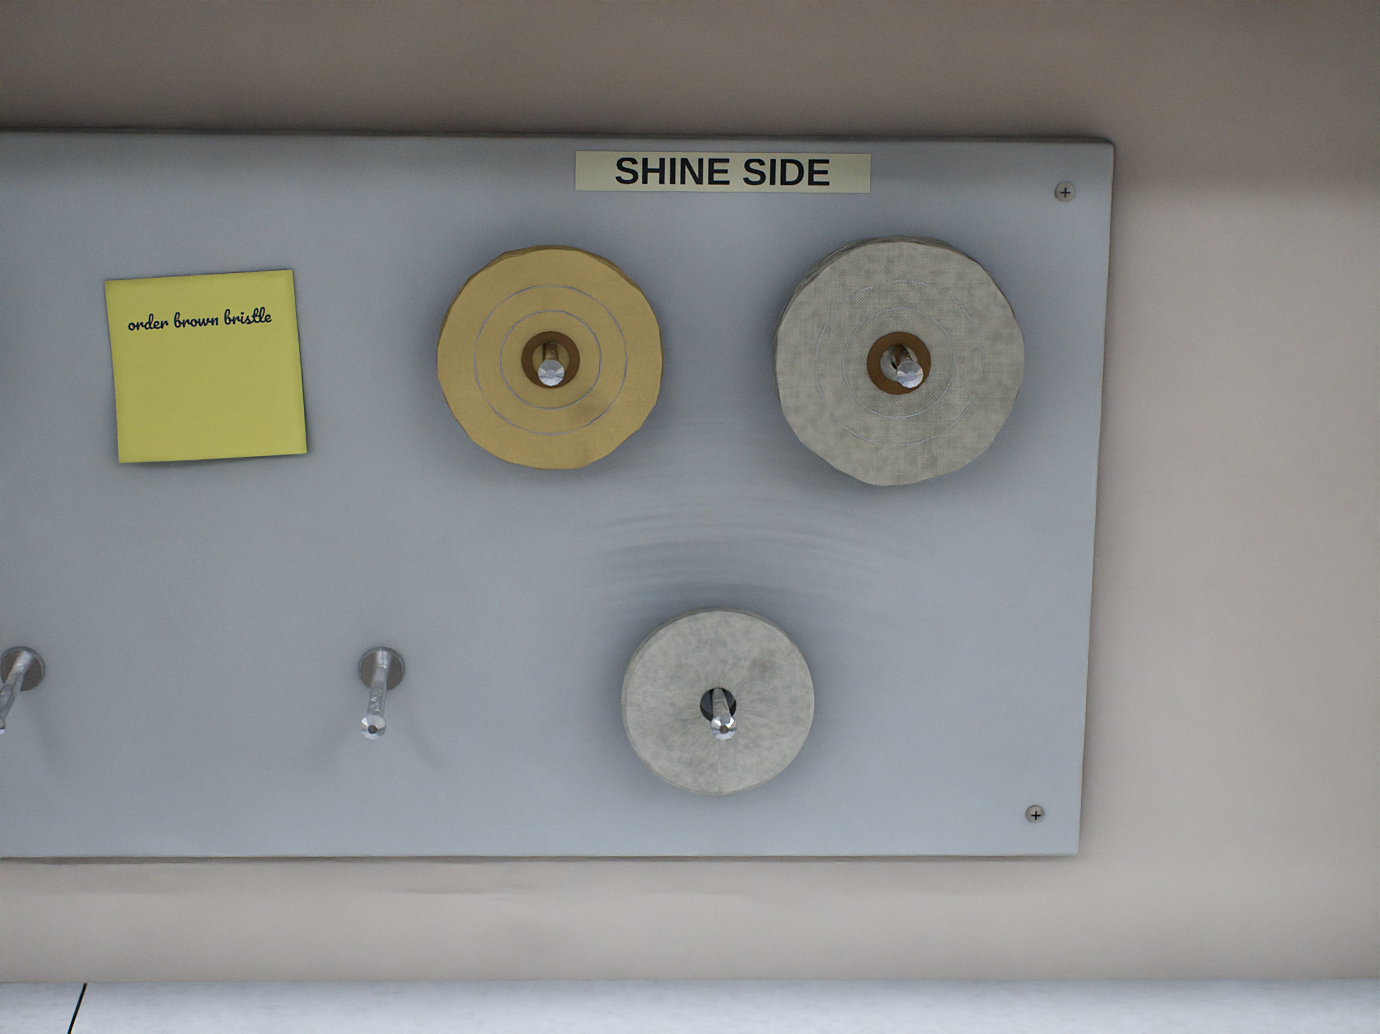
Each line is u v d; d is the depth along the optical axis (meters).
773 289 1.326
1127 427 1.367
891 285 1.290
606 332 1.292
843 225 1.320
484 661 1.361
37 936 1.403
